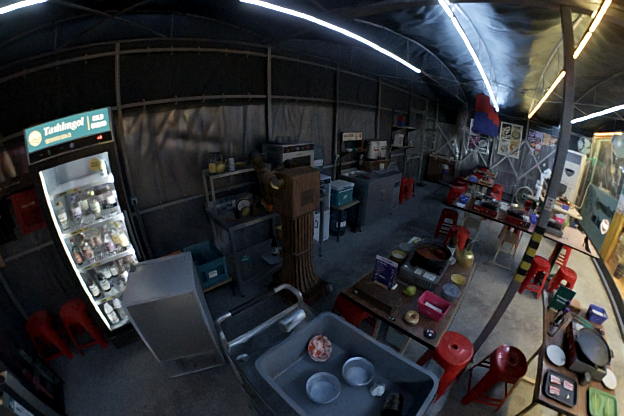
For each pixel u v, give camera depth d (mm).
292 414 610
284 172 1768
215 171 2051
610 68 646
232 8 1334
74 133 900
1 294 820
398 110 4532
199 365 1498
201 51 1734
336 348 871
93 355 1335
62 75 971
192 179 2202
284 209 1836
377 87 3778
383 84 3874
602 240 2135
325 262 2931
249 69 2170
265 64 2262
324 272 2742
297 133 2957
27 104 828
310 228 2041
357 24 1849
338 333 862
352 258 3009
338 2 1280
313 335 851
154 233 2062
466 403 1107
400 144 4507
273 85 2441
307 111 2929
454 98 5434
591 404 328
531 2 515
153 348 1205
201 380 1407
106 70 1236
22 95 757
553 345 735
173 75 1688
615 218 1782
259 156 1767
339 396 670
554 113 3190
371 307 1260
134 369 1352
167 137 1887
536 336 1480
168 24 1420
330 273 2724
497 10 812
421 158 6102
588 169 3156
